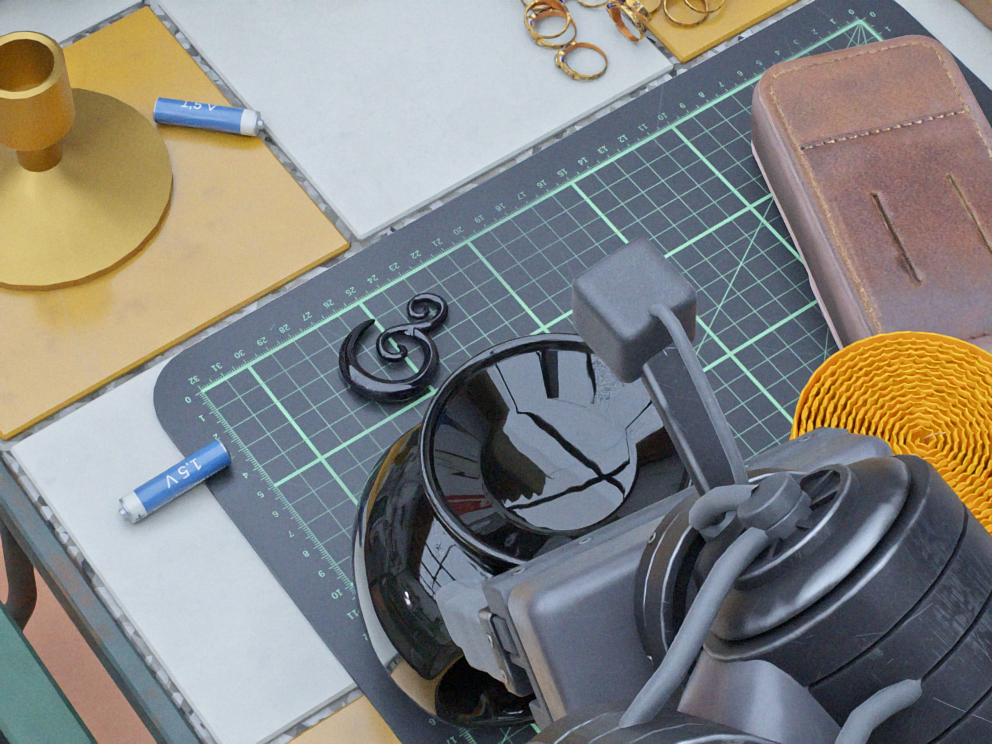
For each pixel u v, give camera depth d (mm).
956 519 553
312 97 1001
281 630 865
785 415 913
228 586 874
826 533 548
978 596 547
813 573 543
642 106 996
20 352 930
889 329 886
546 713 674
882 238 909
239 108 985
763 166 966
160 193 967
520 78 1008
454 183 977
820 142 934
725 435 606
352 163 982
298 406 914
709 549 609
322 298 941
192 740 840
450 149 987
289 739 844
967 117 942
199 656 859
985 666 545
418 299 937
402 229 960
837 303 906
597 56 1015
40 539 884
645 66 1012
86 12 1027
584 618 645
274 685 853
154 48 1016
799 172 926
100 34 1020
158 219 961
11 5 1029
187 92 1002
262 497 892
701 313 939
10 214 953
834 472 568
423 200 972
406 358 926
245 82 1006
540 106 999
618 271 615
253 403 914
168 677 857
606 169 978
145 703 848
